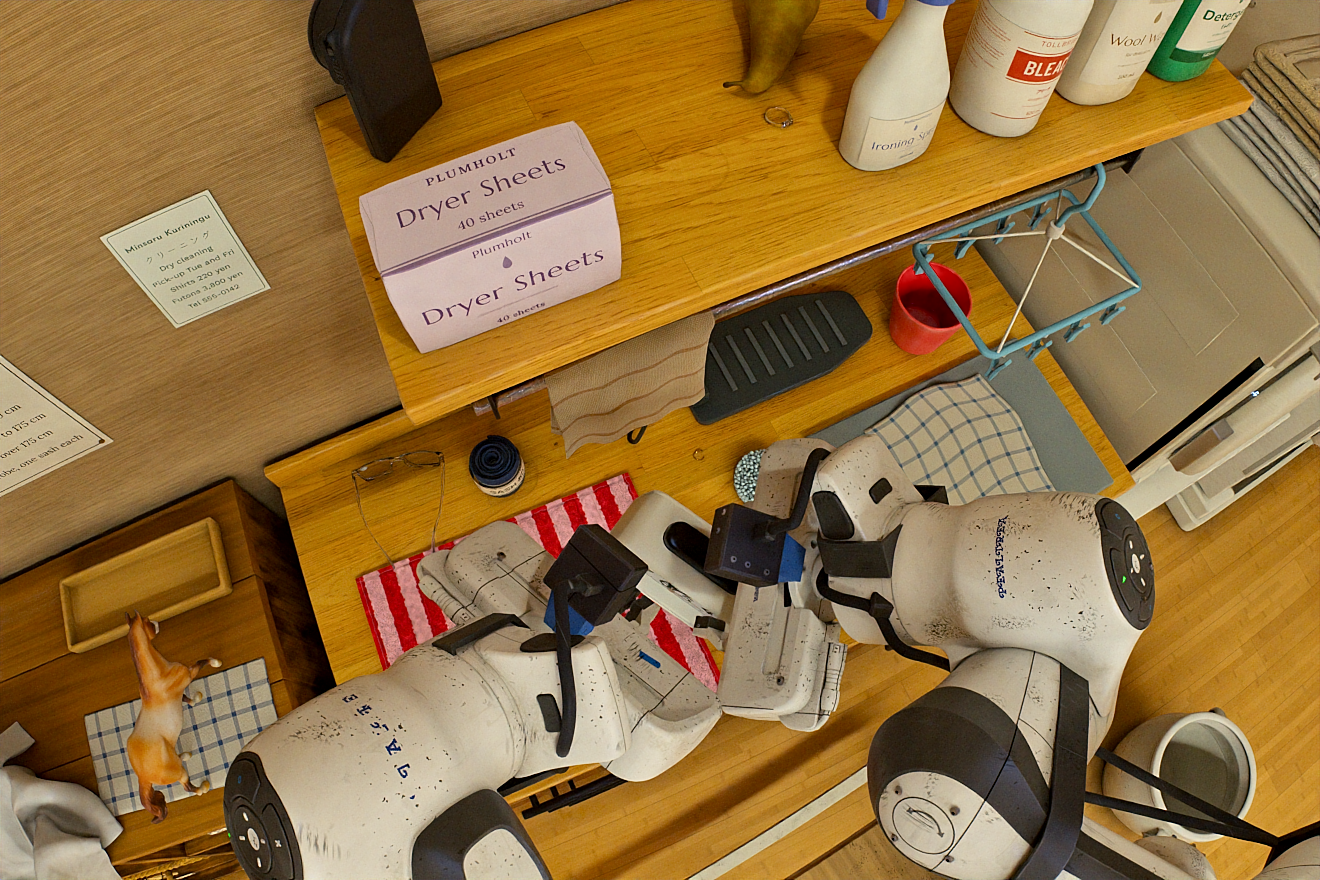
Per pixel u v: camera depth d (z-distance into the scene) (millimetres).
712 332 1100
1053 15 462
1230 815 402
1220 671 1707
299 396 913
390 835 317
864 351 1102
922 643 457
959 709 366
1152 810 414
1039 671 399
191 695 854
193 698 838
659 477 1026
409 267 420
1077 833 320
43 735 823
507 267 454
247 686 860
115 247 603
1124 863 311
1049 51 490
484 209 436
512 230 430
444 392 484
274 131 594
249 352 805
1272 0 892
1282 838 366
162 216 604
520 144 457
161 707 737
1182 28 559
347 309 824
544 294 493
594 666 389
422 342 482
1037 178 570
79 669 861
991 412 1050
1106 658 386
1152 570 392
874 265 1162
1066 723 369
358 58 475
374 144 546
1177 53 580
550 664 392
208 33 493
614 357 642
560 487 1021
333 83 583
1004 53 504
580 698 390
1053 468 1019
